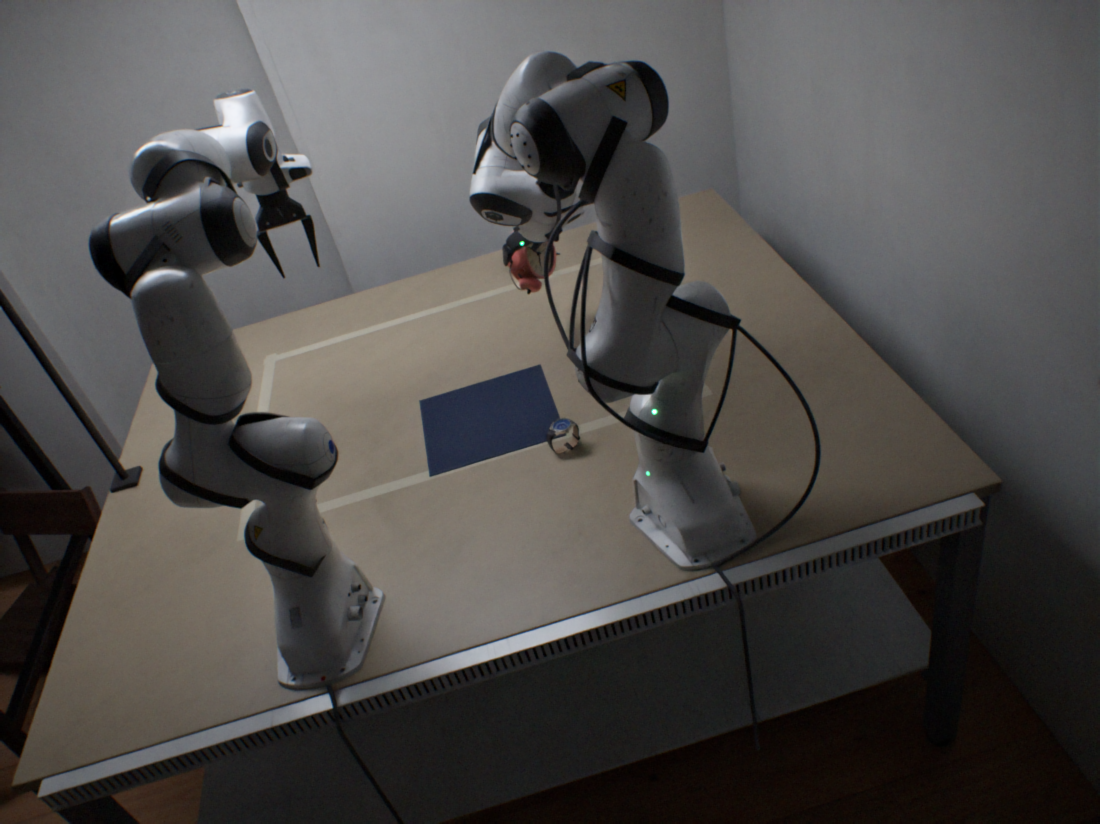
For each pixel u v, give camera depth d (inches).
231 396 44.52
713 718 67.05
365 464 67.62
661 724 67.63
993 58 51.89
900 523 51.46
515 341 77.14
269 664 53.47
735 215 86.93
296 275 107.89
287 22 84.91
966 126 56.65
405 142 94.04
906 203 67.30
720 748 74.79
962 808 66.37
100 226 43.78
